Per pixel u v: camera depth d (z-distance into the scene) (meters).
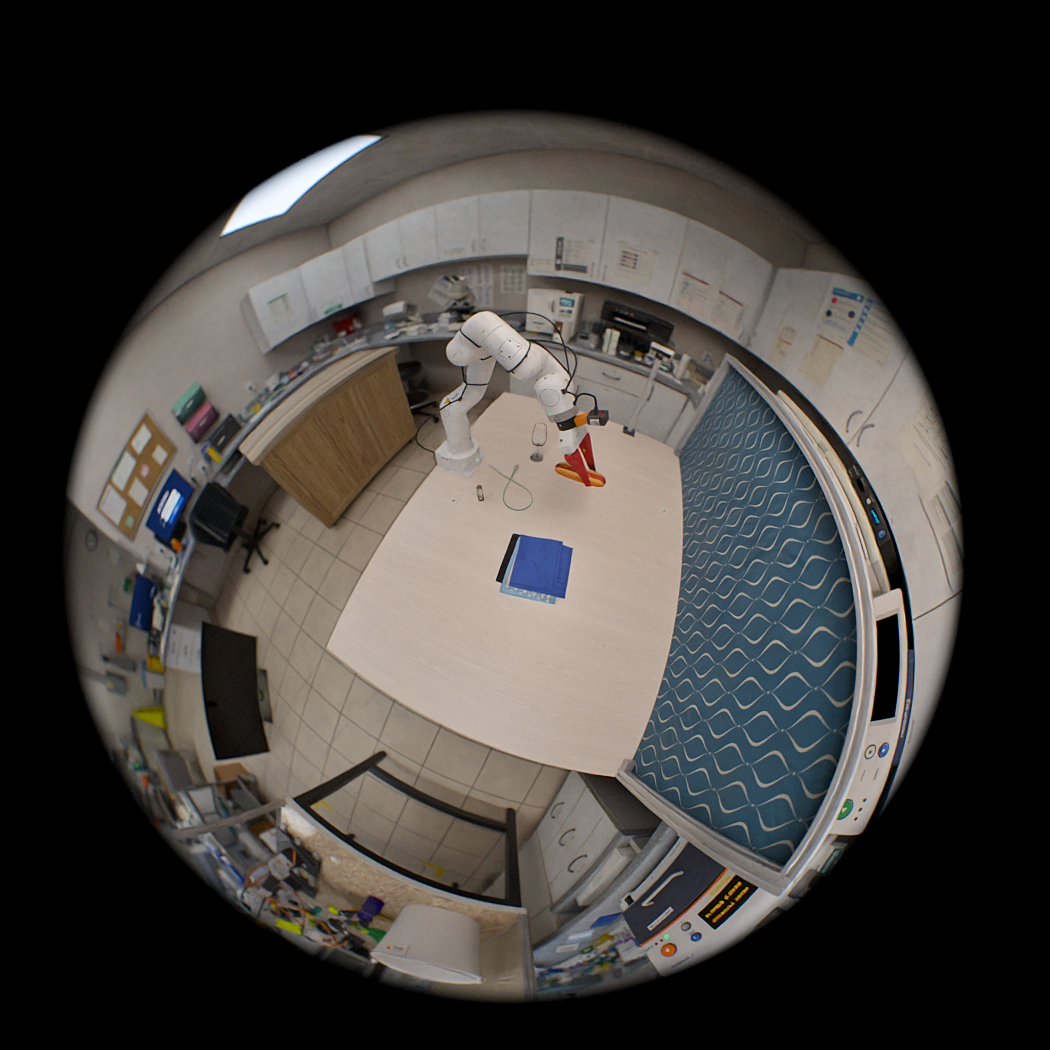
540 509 0.746
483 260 0.830
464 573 0.654
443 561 0.668
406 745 0.970
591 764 0.439
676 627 0.576
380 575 0.645
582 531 0.716
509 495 0.766
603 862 0.233
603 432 0.934
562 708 0.510
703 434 0.674
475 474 0.804
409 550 0.680
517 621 0.603
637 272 0.535
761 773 0.101
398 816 0.727
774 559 0.276
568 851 0.382
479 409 2.113
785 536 0.252
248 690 0.800
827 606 0.124
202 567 0.956
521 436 0.897
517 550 0.665
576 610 0.616
